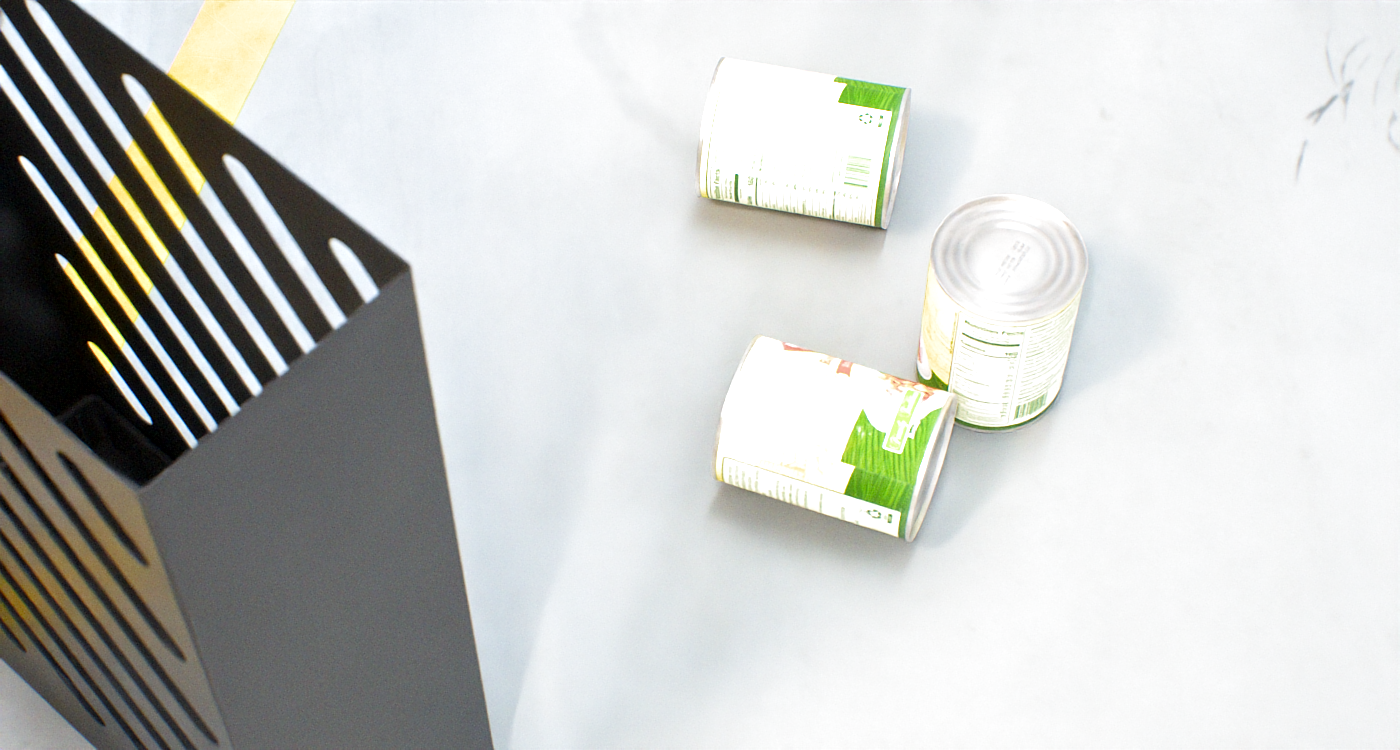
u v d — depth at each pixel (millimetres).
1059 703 1187
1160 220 1343
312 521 875
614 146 1374
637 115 1385
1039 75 1399
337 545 900
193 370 1085
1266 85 1394
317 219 856
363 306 815
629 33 1419
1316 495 1249
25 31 946
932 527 1240
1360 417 1274
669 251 1335
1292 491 1250
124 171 972
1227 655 1200
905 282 1322
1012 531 1238
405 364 859
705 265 1329
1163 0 1429
